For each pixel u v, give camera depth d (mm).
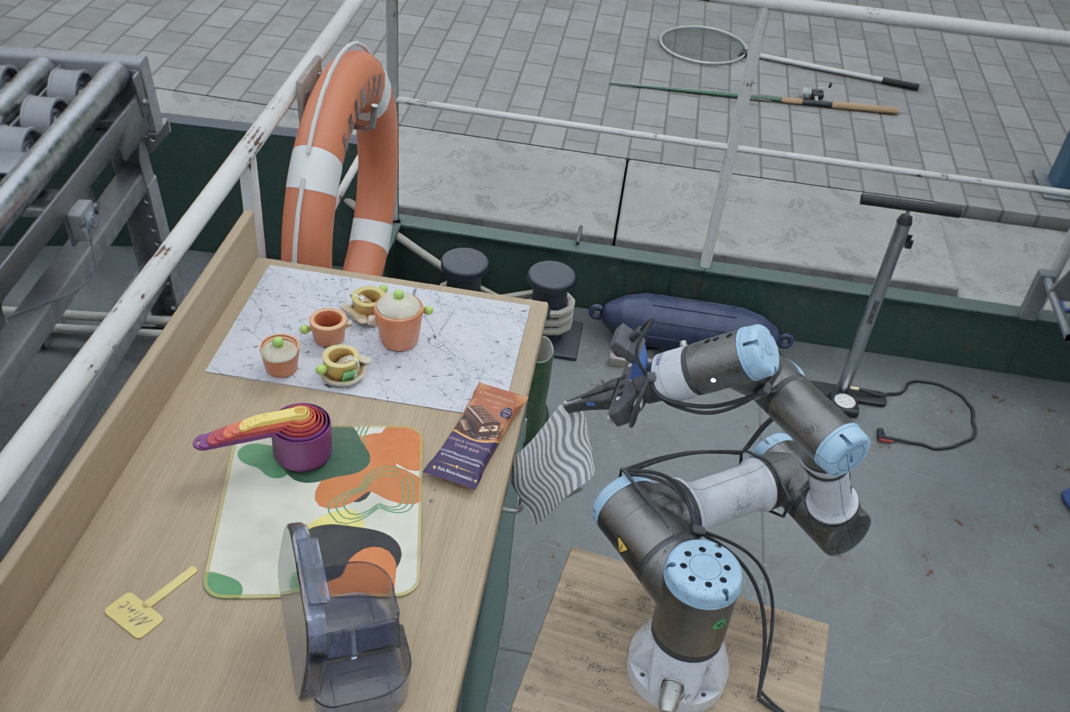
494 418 1489
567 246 3005
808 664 1396
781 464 1419
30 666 1174
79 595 1248
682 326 2925
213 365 1564
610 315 2974
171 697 1158
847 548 1381
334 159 1899
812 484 1307
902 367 3048
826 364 3031
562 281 2852
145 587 1262
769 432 2794
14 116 2230
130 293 1463
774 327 2962
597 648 1387
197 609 1244
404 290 1740
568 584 1462
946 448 2793
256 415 1372
